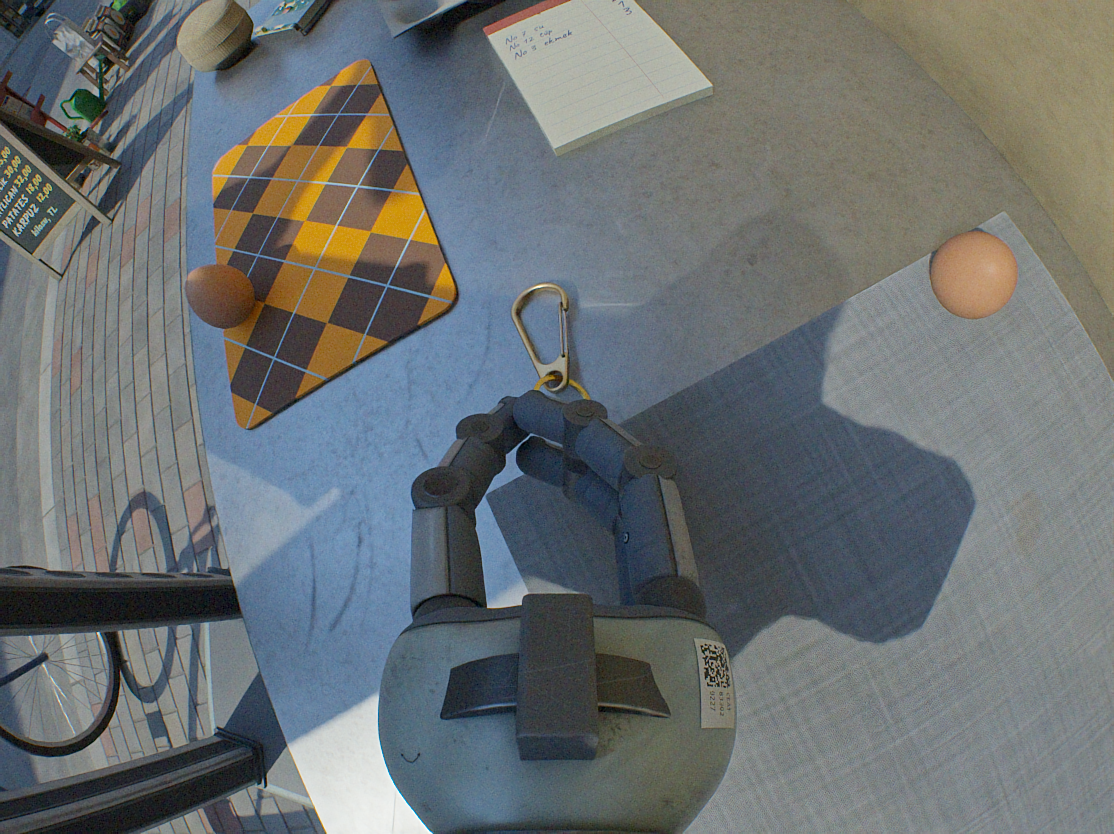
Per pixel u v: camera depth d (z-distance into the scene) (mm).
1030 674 175
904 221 239
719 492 231
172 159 1746
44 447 1605
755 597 218
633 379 256
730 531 226
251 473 299
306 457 291
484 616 122
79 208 1643
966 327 217
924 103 249
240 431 308
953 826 166
